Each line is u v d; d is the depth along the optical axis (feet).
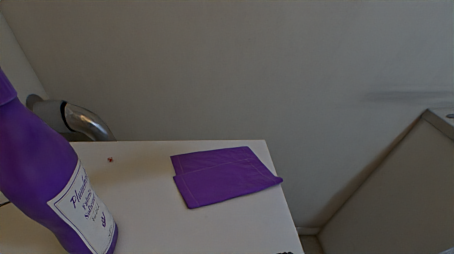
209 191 1.405
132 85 2.486
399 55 2.200
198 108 2.693
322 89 2.482
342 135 2.966
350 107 2.647
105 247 1.041
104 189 1.467
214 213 1.307
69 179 0.739
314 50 2.179
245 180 1.462
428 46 2.135
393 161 3.114
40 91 2.482
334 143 3.073
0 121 0.540
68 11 1.973
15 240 1.220
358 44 2.132
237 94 2.546
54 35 2.120
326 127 2.872
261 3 1.905
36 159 0.620
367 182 3.589
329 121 2.802
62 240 0.876
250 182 1.443
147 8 1.946
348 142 3.055
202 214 1.305
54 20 2.027
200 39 2.124
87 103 2.669
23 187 0.613
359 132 2.923
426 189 2.662
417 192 2.771
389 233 3.172
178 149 1.742
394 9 1.921
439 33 2.051
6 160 0.576
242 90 2.508
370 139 3.009
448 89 2.456
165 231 1.232
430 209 2.615
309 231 4.999
